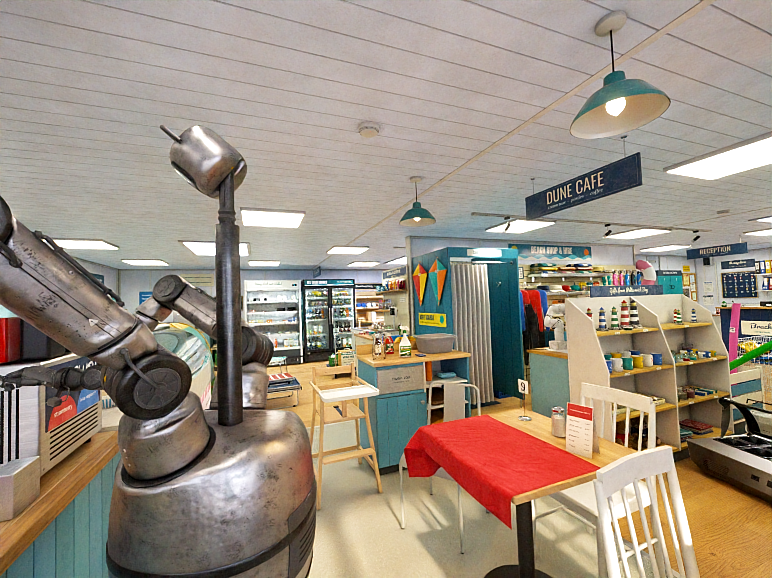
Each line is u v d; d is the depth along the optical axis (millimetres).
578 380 2708
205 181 711
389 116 1680
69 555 1002
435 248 4927
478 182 2684
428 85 1449
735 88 1550
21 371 894
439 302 4074
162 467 568
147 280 7534
